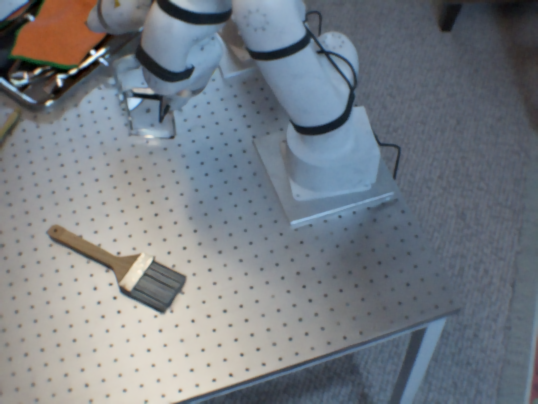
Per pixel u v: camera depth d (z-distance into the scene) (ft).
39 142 4.726
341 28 8.779
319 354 3.995
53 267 4.250
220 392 3.943
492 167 7.734
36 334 4.027
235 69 5.028
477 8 9.020
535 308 6.855
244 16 3.255
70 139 4.749
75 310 4.109
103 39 5.212
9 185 4.548
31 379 3.887
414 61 8.515
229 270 4.258
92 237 4.360
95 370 3.925
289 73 3.440
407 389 4.990
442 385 6.474
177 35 3.671
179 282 4.177
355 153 4.351
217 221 4.429
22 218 4.422
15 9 5.303
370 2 9.030
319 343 4.028
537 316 6.811
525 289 6.965
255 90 4.972
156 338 4.030
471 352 6.641
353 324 4.090
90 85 4.985
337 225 4.425
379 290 4.201
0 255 4.285
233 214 4.456
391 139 7.908
